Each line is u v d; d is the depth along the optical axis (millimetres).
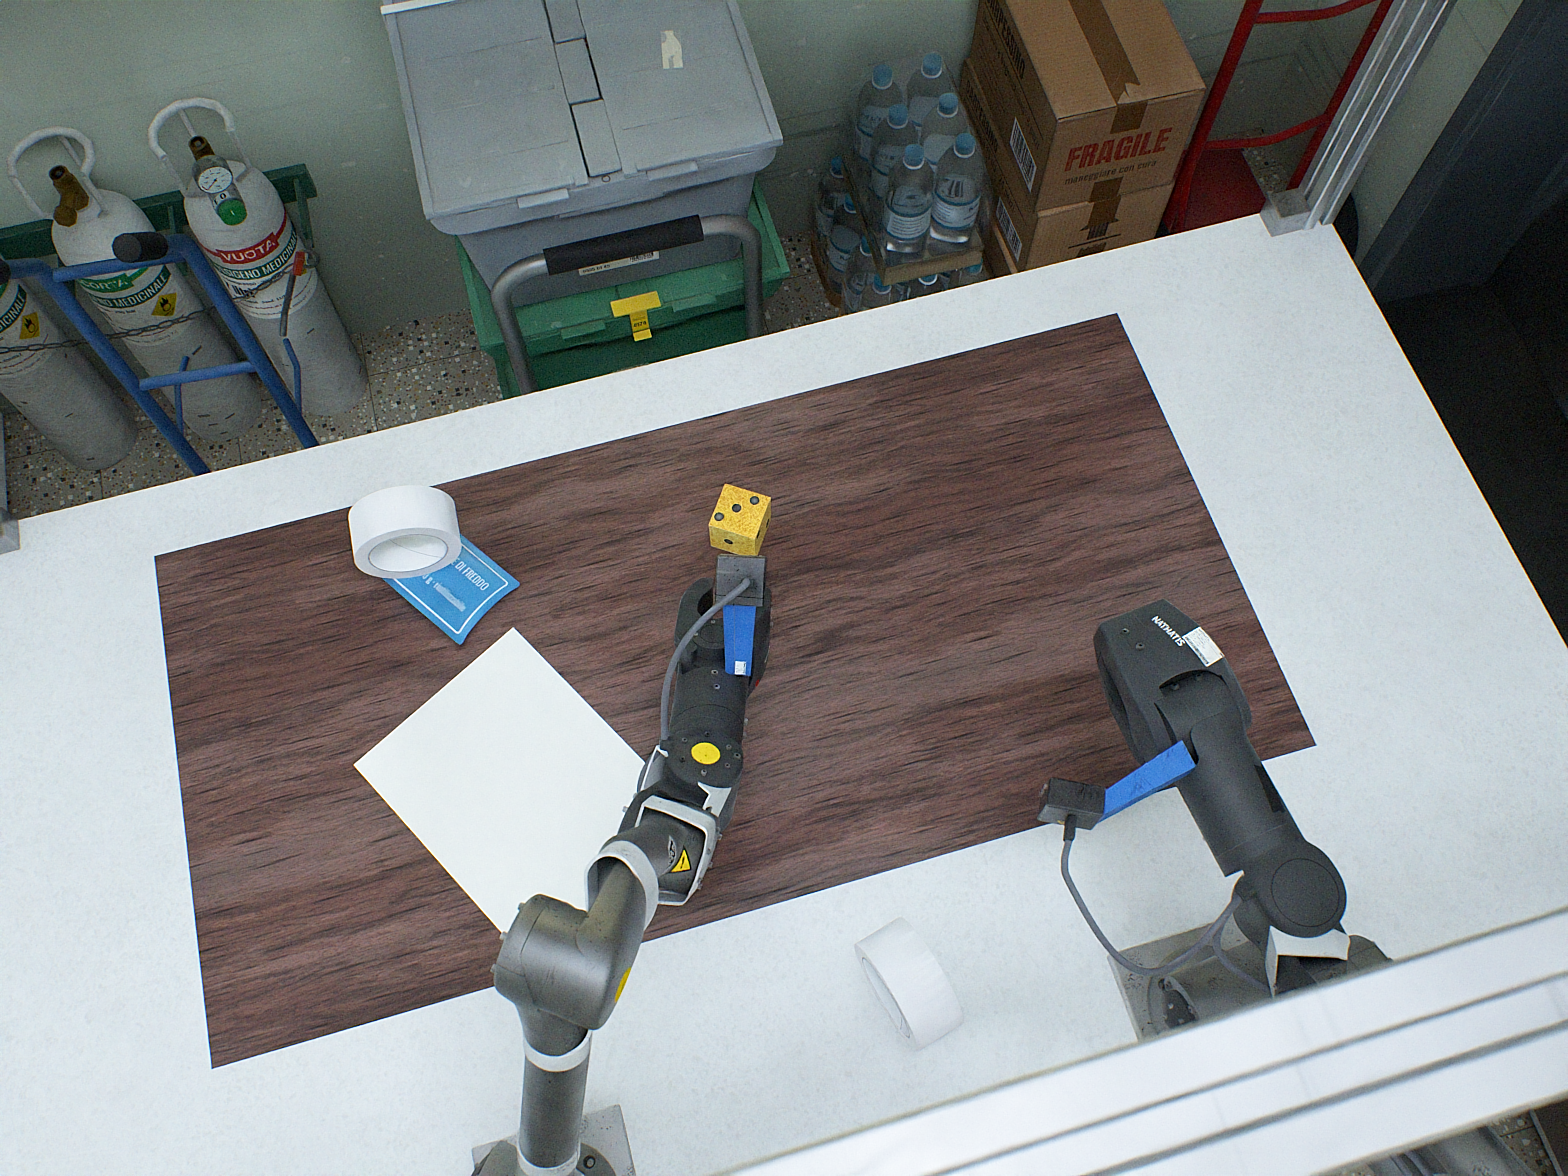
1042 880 1335
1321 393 1554
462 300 2619
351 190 2290
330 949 1313
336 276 2466
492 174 1506
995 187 2369
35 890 1338
